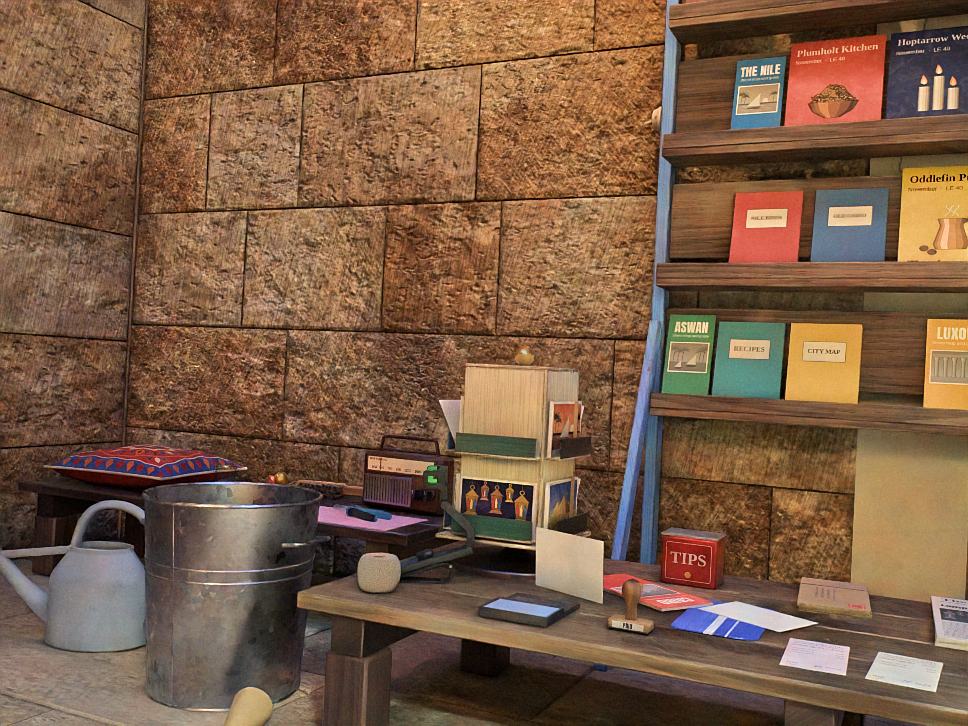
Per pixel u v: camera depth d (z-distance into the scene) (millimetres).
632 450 2102
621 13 2381
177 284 2993
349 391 2699
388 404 2642
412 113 2638
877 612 1527
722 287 2119
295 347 2785
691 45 2303
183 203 2992
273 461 2809
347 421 2700
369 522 2153
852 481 2112
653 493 2230
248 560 1614
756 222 2132
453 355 2558
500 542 1647
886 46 2061
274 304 2825
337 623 1457
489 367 1700
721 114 2211
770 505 2200
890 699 1102
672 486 2289
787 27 2125
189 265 2974
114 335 3022
